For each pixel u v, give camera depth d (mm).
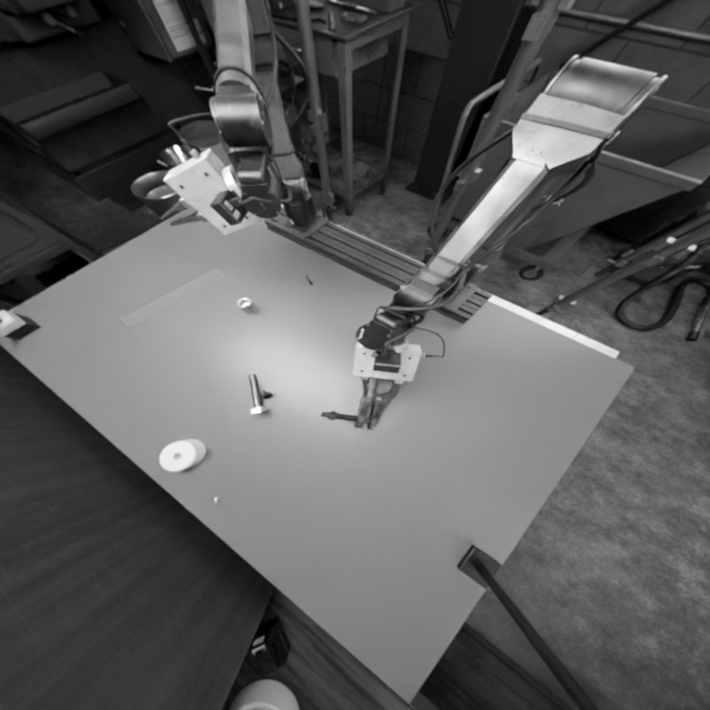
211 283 702
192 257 740
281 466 522
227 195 350
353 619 430
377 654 413
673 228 1186
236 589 492
